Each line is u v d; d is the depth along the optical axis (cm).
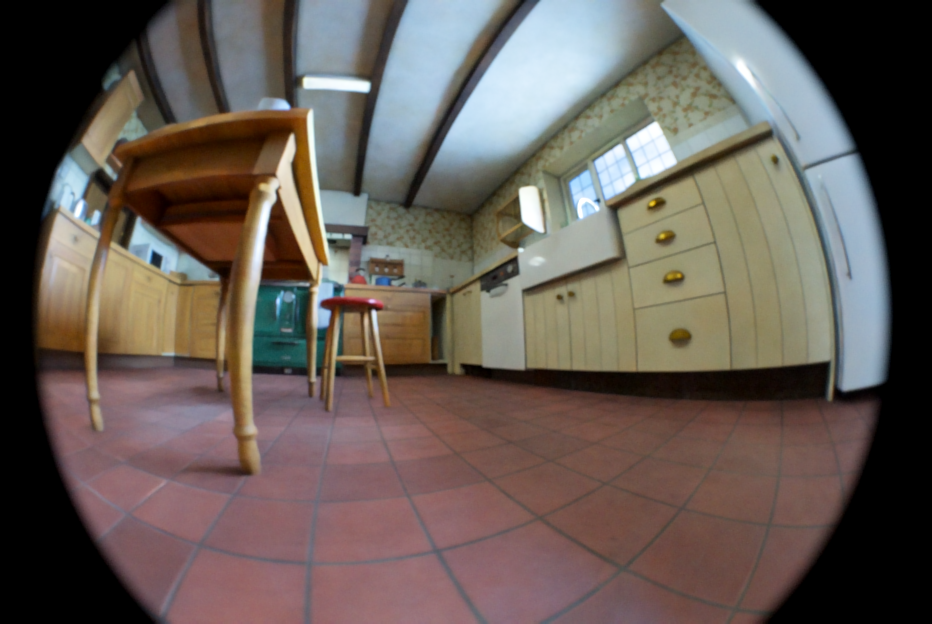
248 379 37.2
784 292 36.5
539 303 156.7
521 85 155.0
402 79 147.5
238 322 36.1
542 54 121.1
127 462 14.1
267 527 21.0
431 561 21.3
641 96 116.2
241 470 33.7
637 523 22.3
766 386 43.8
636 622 7.5
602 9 67.6
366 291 257.9
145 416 36.0
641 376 97.0
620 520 24.2
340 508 30.6
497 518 30.3
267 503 26.5
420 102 174.7
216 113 115.4
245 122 34.1
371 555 21.2
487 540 25.3
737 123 58.9
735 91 40.5
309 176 60.6
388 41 105.4
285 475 37.1
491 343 207.7
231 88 99.4
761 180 37.5
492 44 112.9
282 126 39.8
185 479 22.1
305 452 50.2
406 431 74.6
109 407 25.0
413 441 65.6
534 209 229.9
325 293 223.3
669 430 51.5
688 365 71.8
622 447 49.1
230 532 16.7
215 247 73.3
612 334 107.1
